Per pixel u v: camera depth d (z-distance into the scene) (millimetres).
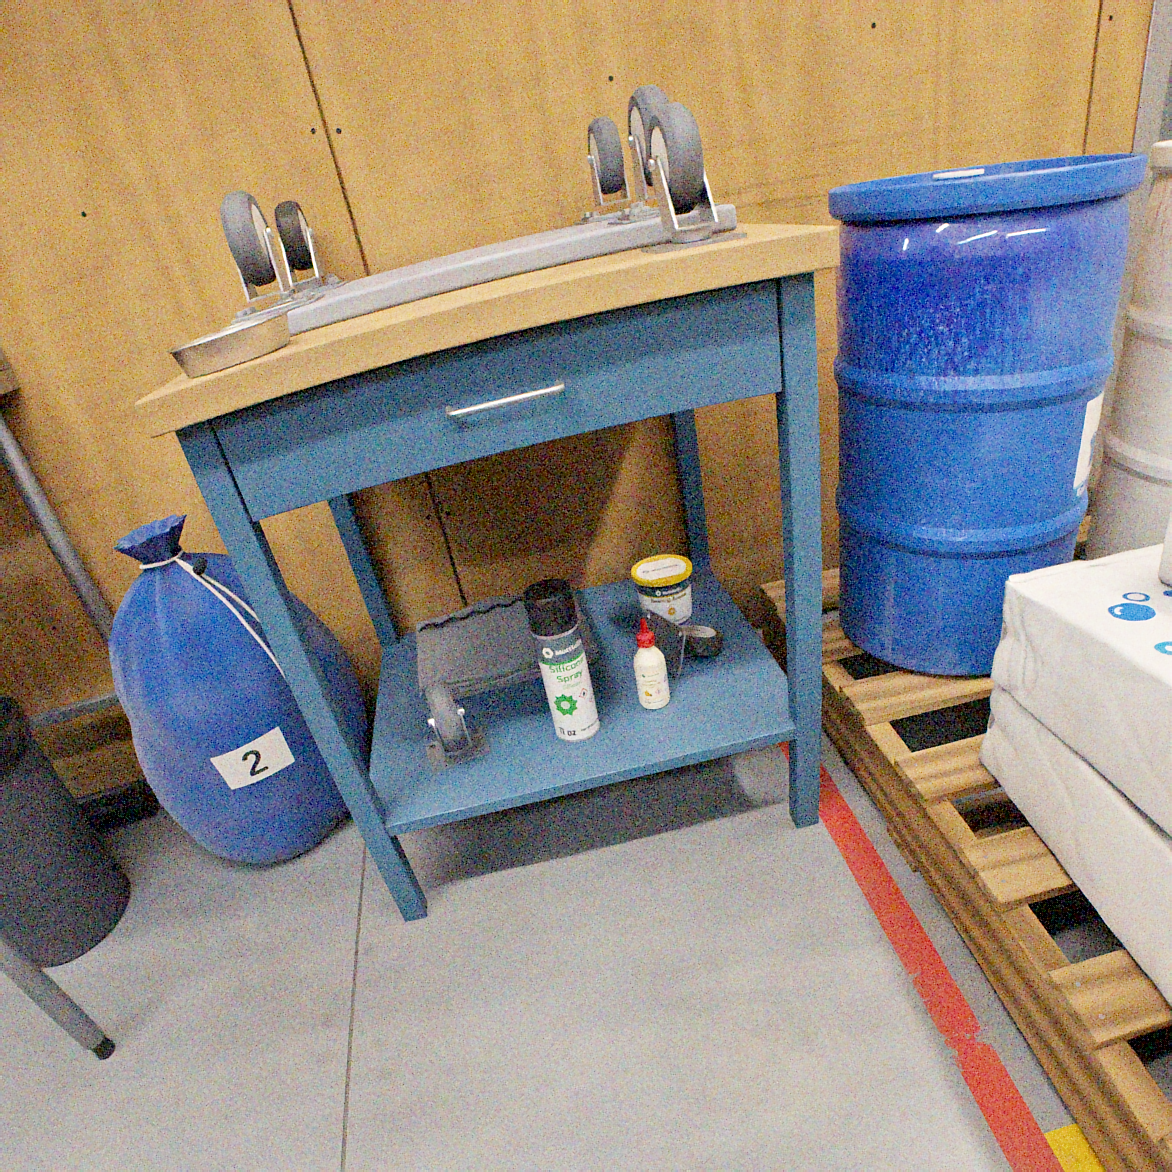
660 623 1164
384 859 1067
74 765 1567
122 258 1019
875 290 839
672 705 1111
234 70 898
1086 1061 675
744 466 1357
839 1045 859
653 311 679
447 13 891
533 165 1022
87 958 1229
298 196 1007
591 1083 892
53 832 1146
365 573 1345
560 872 1169
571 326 680
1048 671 748
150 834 1470
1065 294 748
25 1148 955
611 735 1086
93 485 1221
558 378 710
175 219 1000
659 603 1248
